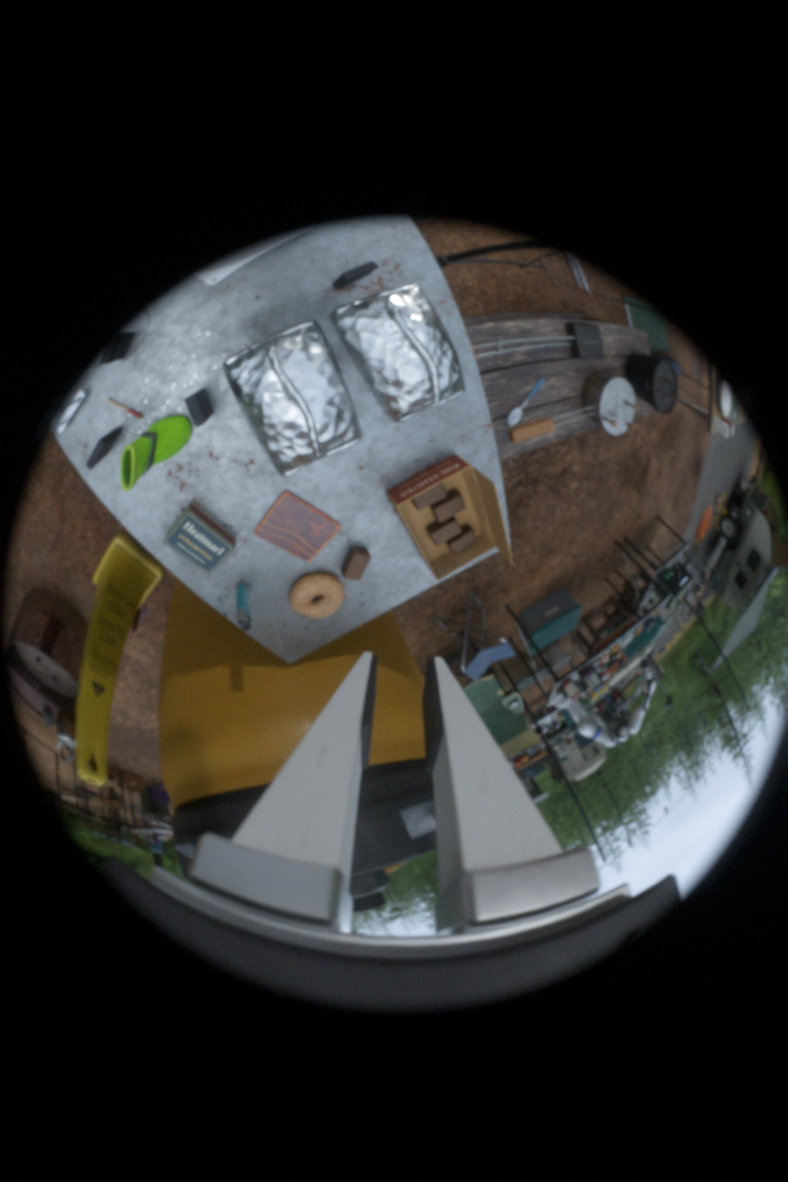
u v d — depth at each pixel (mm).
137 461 174
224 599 432
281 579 451
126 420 177
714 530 3568
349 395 277
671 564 2013
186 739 508
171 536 299
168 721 563
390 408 301
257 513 358
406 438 355
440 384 277
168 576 1087
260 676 596
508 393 608
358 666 93
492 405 628
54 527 561
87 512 660
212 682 579
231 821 405
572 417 702
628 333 425
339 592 482
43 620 614
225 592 424
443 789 64
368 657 98
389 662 793
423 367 249
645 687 1747
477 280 558
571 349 503
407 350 230
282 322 186
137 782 2265
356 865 386
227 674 591
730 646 3108
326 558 456
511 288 587
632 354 500
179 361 165
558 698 2171
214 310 134
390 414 312
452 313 227
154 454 205
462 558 515
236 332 173
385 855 414
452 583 1841
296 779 53
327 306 188
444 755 68
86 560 782
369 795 499
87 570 813
